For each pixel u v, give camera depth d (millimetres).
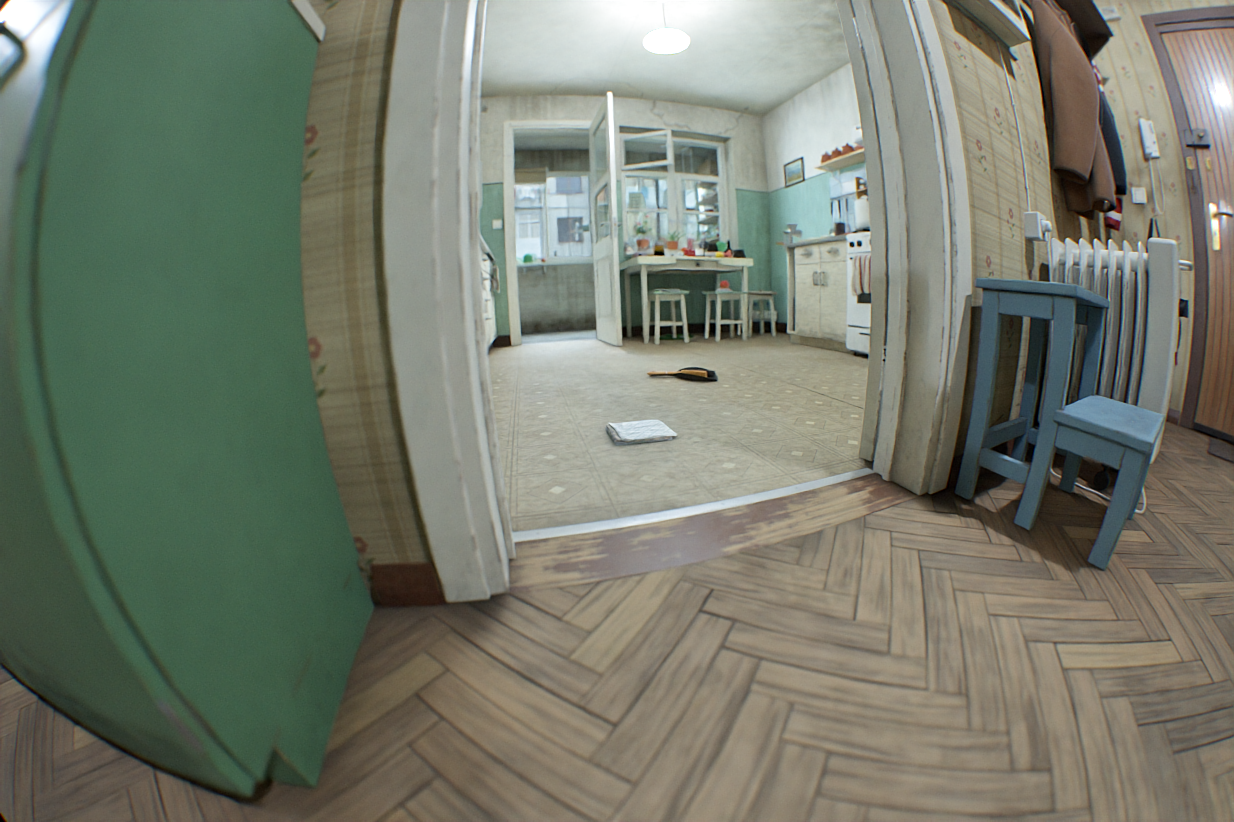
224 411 234
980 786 167
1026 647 294
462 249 426
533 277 5352
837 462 918
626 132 3809
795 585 517
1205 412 583
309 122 324
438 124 372
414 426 438
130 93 74
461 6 330
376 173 368
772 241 4272
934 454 694
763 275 4383
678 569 580
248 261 263
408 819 199
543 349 3445
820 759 258
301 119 308
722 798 238
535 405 1577
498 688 367
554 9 2002
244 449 258
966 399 689
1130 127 652
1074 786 105
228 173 209
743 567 572
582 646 436
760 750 282
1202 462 442
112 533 101
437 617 473
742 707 335
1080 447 411
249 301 270
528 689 369
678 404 1510
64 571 63
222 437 229
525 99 3333
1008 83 548
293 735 208
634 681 382
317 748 231
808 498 761
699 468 942
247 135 221
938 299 625
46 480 59
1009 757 179
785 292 4196
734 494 806
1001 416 752
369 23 304
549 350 3350
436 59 338
